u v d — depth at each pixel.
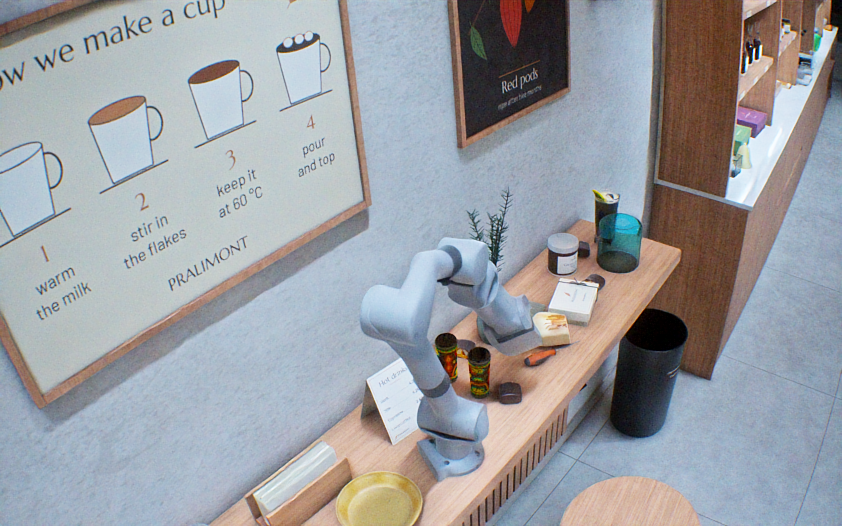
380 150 1.090
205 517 1.007
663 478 2.129
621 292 1.500
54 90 0.612
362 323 0.777
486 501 1.922
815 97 3.819
